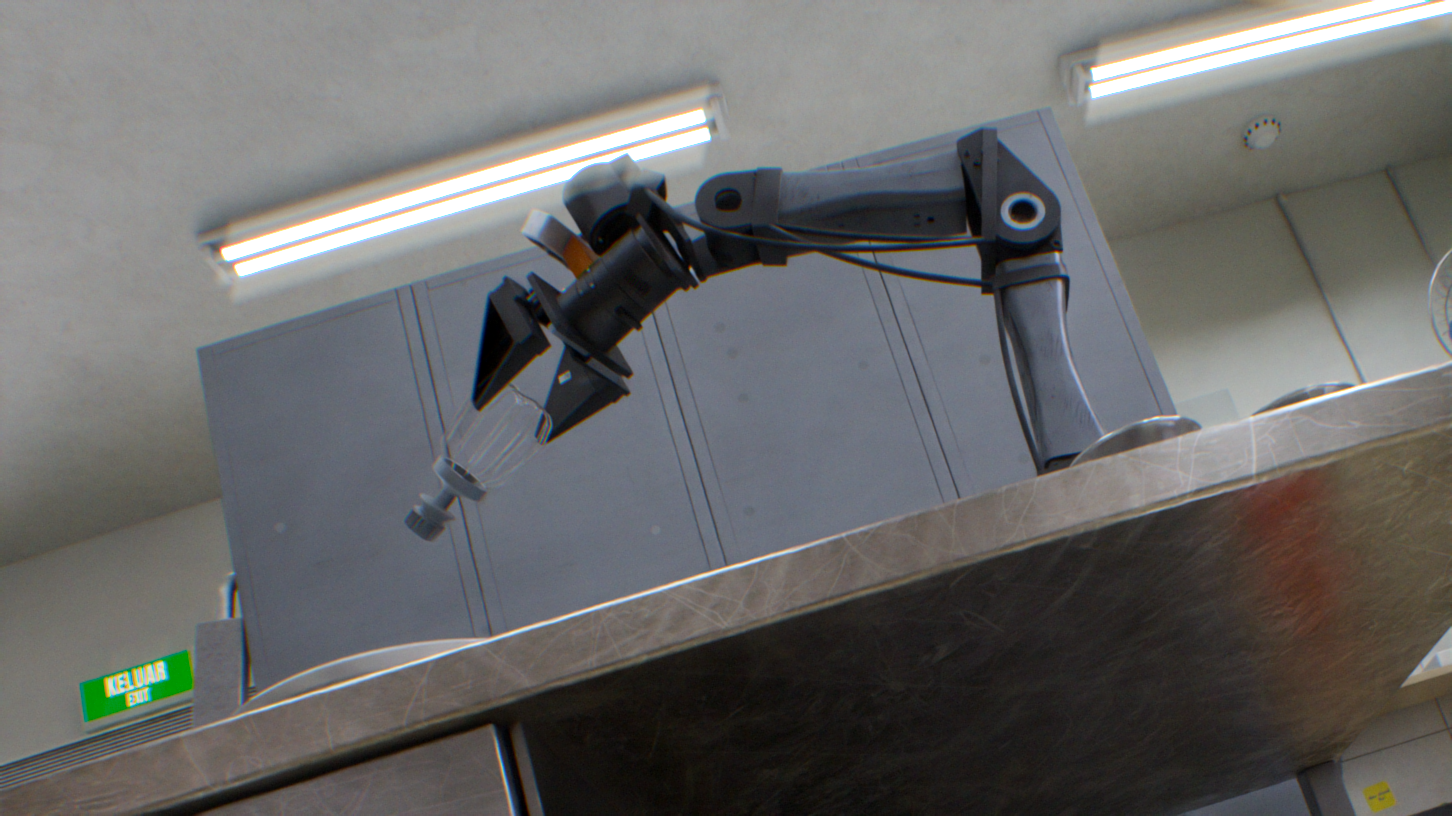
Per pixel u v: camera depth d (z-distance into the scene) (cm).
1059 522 74.1
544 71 296.6
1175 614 91.4
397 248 333.0
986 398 175.4
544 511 172.4
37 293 307.6
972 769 112.3
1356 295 415.5
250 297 332.1
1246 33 338.9
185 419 366.4
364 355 178.4
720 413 175.4
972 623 81.9
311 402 176.9
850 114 337.9
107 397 348.0
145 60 261.2
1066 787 127.9
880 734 96.5
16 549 394.4
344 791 72.2
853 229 118.8
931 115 346.7
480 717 73.0
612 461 174.0
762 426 174.9
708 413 175.5
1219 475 74.6
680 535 171.3
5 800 71.1
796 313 178.9
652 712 79.8
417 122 298.6
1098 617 87.5
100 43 254.3
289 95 280.7
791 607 73.1
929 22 316.9
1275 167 409.6
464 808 71.9
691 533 171.4
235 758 71.5
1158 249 420.2
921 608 77.4
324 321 179.9
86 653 392.8
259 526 172.6
